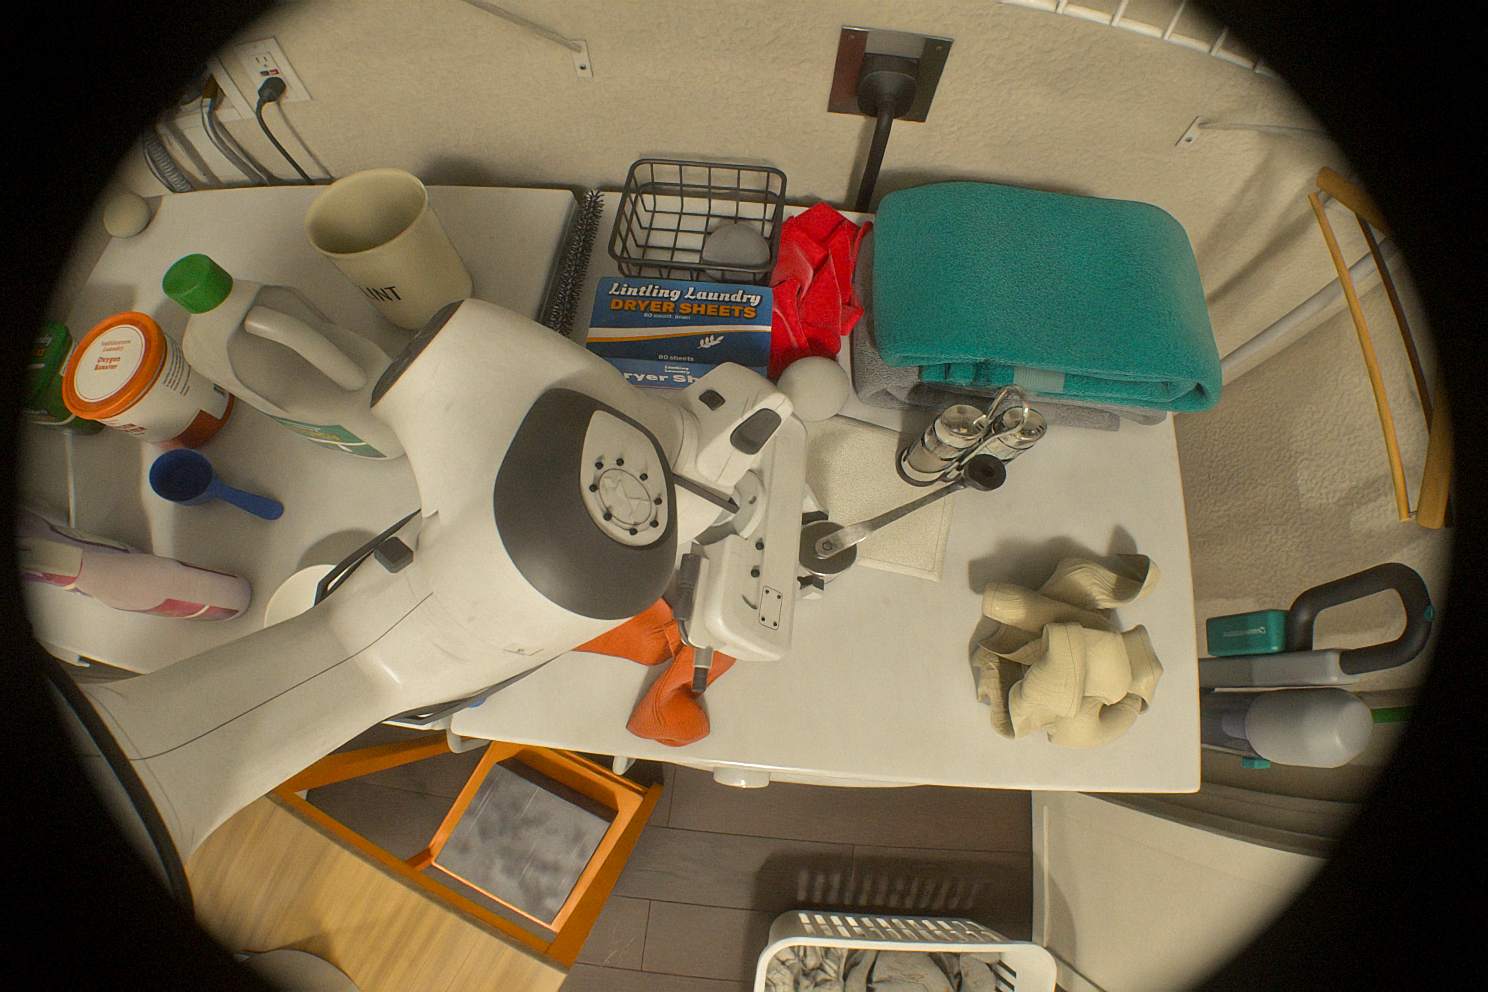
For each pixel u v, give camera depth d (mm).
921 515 593
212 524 578
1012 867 1335
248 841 502
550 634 232
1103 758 521
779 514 420
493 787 1156
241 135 758
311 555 570
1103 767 518
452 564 222
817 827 1364
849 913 1292
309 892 491
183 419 558
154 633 540
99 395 486
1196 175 695
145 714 166
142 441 607
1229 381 1162
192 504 563
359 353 513
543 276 680
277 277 678
